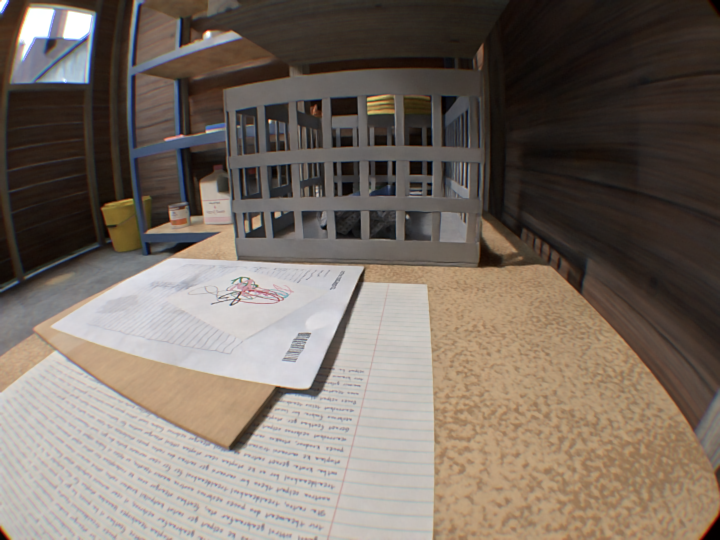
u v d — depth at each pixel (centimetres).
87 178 159.0
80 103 139.1
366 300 28.5
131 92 117.6
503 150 74.3
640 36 17.0
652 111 19.2
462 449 12.8
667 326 19.1
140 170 181.5
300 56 74.3
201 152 170.4
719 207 12.4
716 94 9.5
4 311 77.5
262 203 37.4
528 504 9.3
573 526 7.6
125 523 7.8
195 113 162.9
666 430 10.0
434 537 8.7
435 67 135.7
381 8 46.6
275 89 32.7
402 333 23.0
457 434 13.7
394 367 19.2
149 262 133.7
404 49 70.6
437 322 24.3
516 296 27.9
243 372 18.1
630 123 23.5
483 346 20.7
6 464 7.0
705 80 10.2
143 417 14.1
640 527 5.8
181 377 17.2
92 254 154.0
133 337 21.2
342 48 69.8
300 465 12.3
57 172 133.4
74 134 140.9
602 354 17.8
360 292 30.2
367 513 10.0
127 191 188.7
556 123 42.9
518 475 10.8
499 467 11.4
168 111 164.9
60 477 8.5
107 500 8.5
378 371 18.9
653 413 11.6
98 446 11.3
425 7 45.2
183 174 169.2
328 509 10.2
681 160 16.5
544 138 48.7
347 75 31.0
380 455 12.9
